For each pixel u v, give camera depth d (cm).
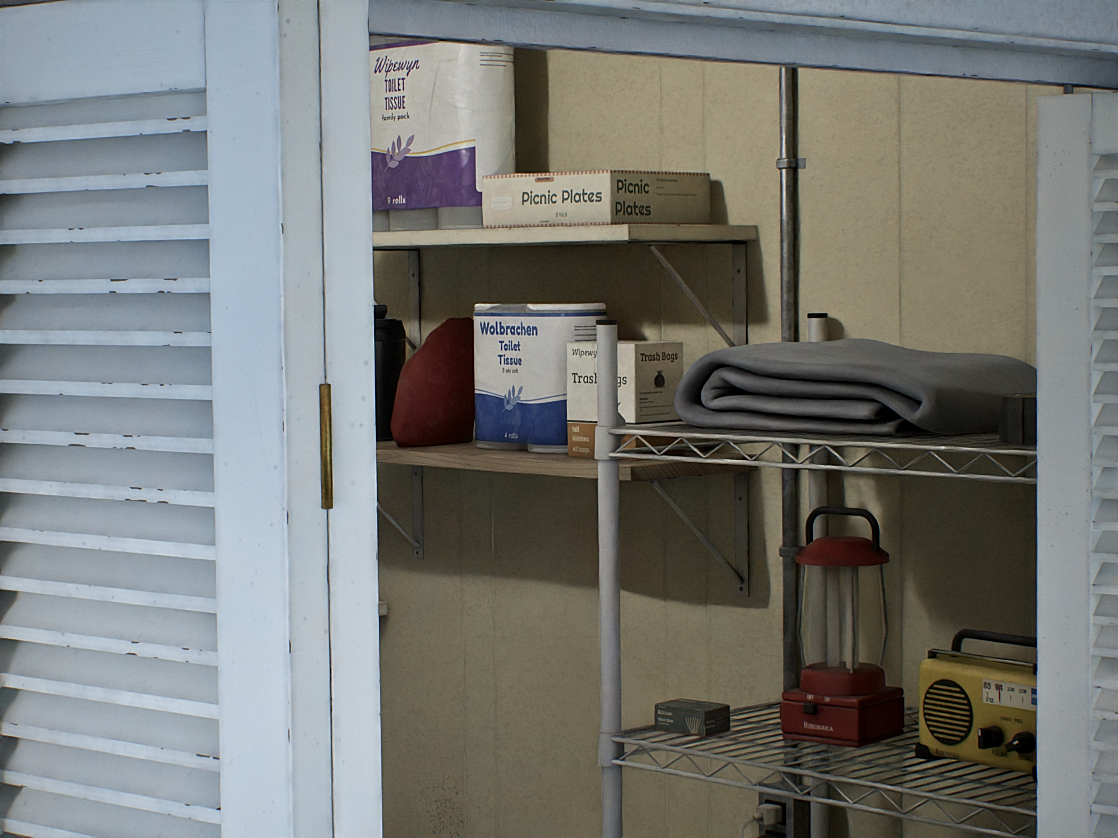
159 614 126.6
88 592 127.9
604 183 315.7
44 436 129.5
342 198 119.9
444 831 378.9
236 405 119.7
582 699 355.5
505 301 363.1
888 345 299.8
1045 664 208.2
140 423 125.6
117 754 129.6
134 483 125.5
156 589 124.8
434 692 379.0
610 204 315.3
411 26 155.3
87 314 128.1
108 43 124.2
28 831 132.1
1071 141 204.1
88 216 127.3
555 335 332.0
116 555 128.7
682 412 291.1
